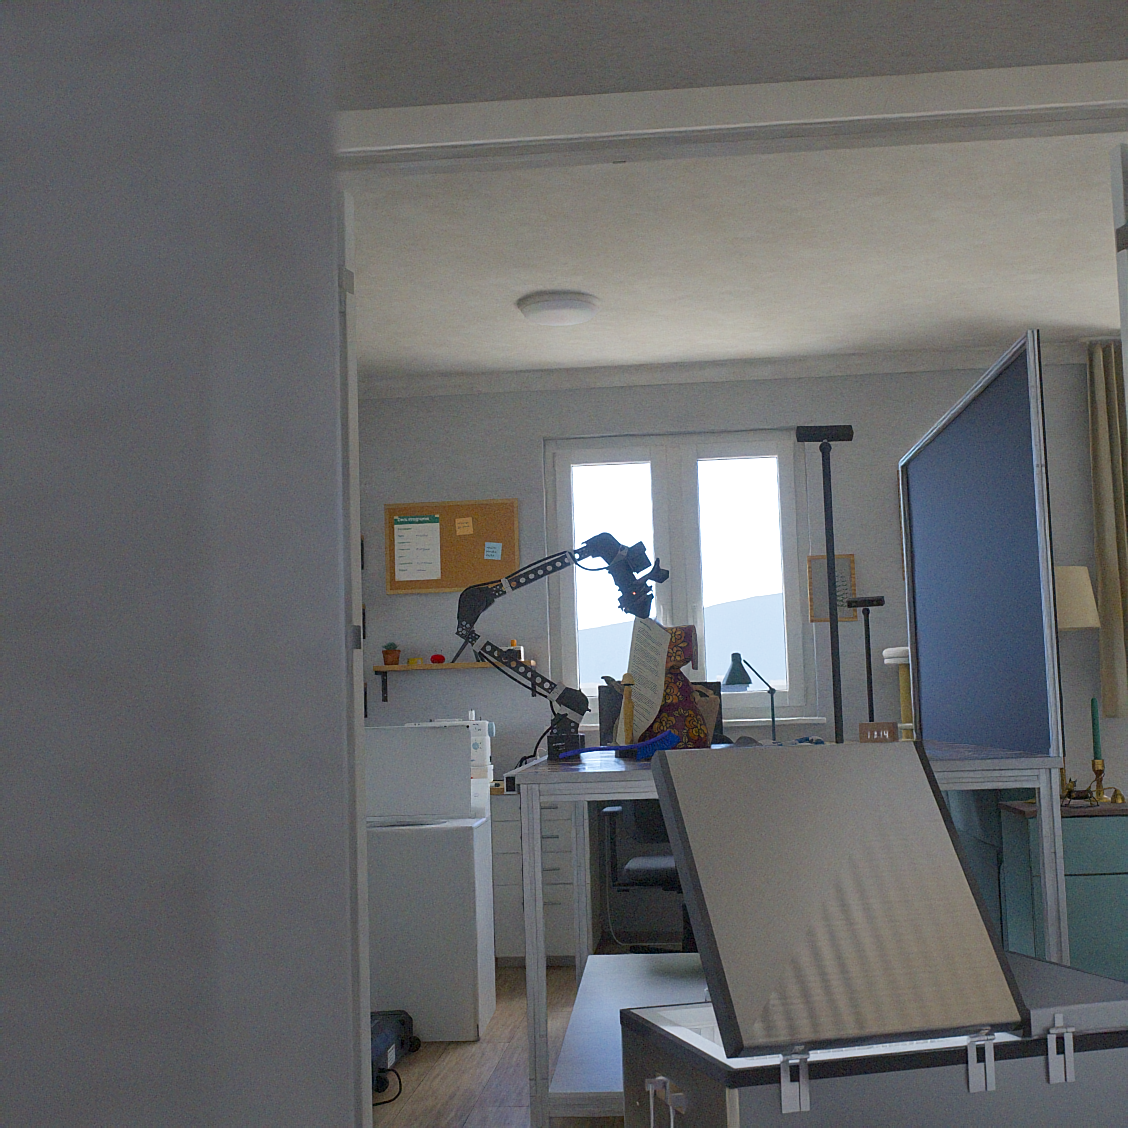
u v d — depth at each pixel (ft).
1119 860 12.632
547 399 23.383
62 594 0.805
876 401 22.957
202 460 0.805
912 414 22.894
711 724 14.622
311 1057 0.976
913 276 18.738
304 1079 0.957
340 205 9.636
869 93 8.800
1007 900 13.734
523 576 13.902
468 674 23.110
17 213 0.826
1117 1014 7.996
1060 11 8.795
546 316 19.285
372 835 16.501
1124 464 22.099
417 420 23.525
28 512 0.811
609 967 16.051
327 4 1.143
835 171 14.921
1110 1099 7.947
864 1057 7.590
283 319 0.980
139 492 0.807
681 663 13.963
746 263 17.949
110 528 0.806
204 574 0.801
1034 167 14.993
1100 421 22.099
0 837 0.797
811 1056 7.644
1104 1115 7.928
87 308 0.818
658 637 13.712
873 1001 7.616
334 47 1.161
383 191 15.068
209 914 0.787
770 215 16.206
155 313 0.815
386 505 23.386
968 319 20.974
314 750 1.015
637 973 15.636
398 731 17.982
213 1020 0.787
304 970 0.968
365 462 23.536
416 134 9.007
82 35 0.832
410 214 15.790
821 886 7.995
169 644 0.798
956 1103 7.702
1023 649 11.927
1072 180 15.410
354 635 9.385
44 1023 0.786
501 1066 15.076
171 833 0.789
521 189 15.142
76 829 0.794
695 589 23.135
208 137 0.838
